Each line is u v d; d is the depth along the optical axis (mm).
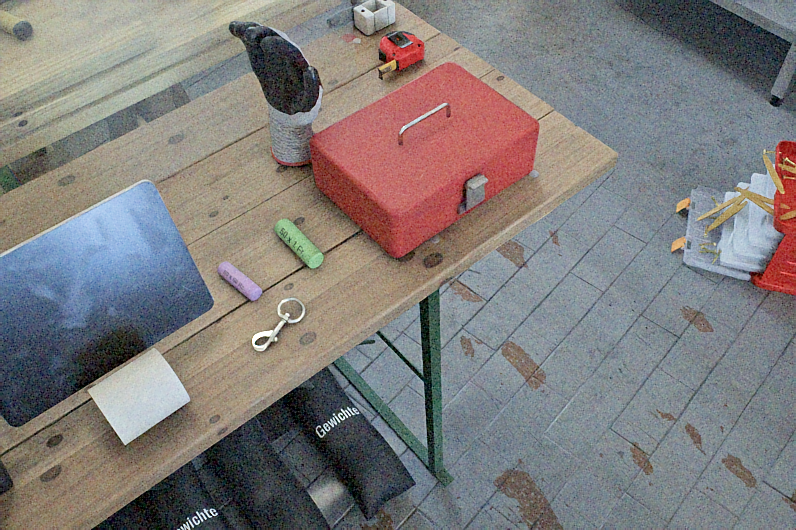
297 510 1497
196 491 1530
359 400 1736
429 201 946
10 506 805
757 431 1666
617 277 1928
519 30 2555
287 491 1517
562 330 1836
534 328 1841
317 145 995
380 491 1537
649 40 2504
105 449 842
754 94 2330
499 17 2601
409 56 1210
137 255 855
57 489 815
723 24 2545
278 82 1013
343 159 977
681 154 2183
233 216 1045
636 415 1696
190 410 868
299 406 1640
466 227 1022
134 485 818
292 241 988
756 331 1820
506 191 1060
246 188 1076
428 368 1278
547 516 1565
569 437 1669
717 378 1747
